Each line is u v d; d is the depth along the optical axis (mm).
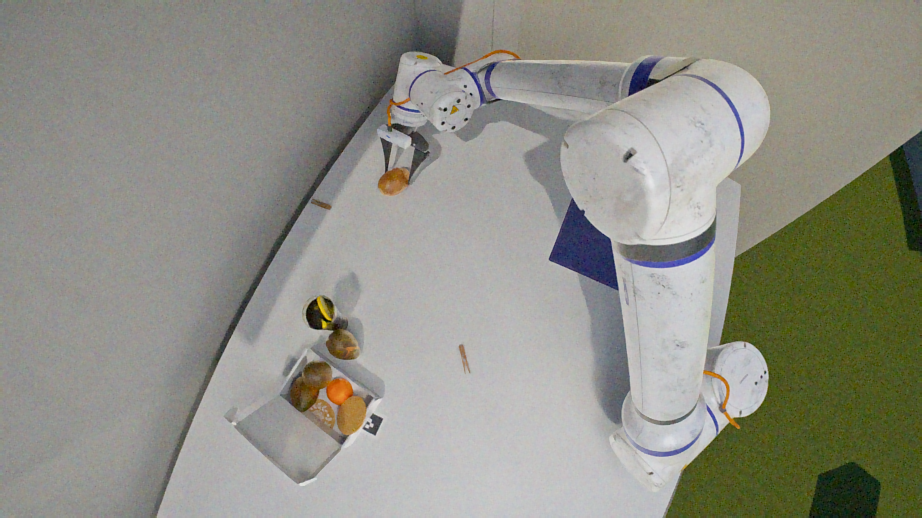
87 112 414
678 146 254
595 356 906
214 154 771
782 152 1096
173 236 731
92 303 538
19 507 355
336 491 781
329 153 1269
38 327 413
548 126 1162
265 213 1058
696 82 283
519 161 1111
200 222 807
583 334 927
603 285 973
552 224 1036
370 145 1137
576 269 988
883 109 692
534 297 963
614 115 270
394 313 948
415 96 763
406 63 764
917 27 455
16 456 362
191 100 637
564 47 1216
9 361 355
